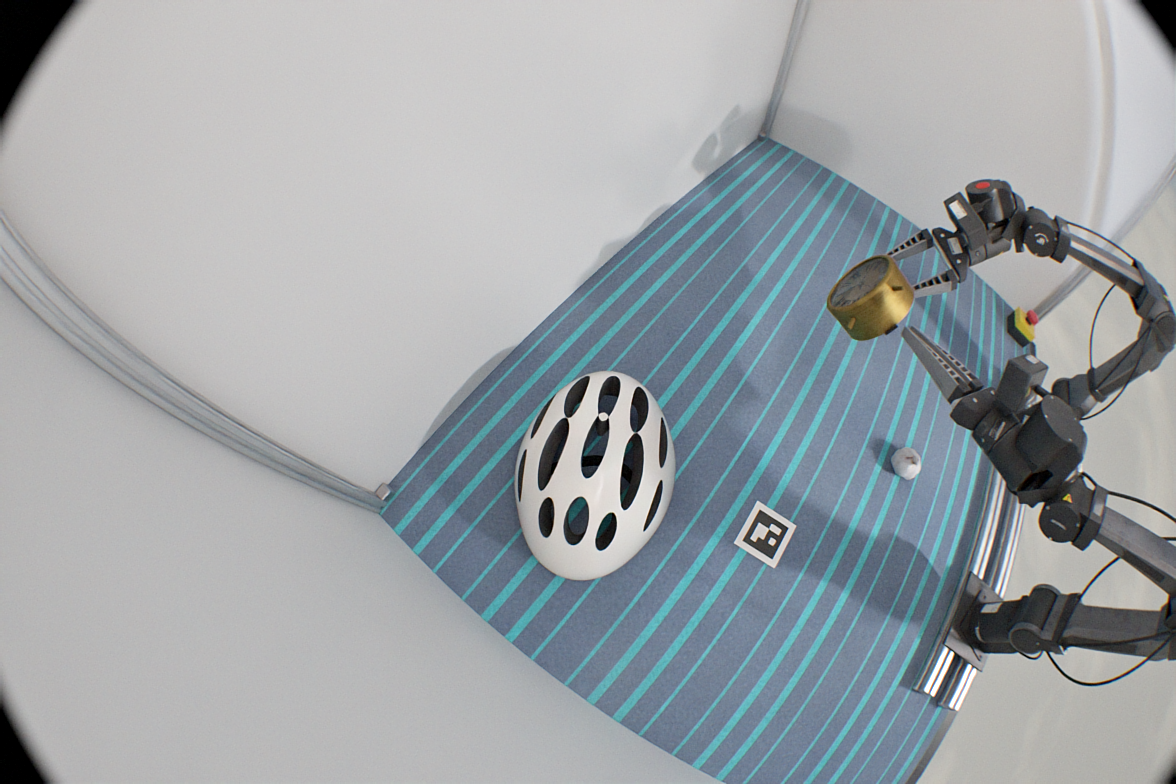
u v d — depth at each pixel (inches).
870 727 15.34
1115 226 12.86
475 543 19.67
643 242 27.98
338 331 12.46
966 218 13.86
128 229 4.09
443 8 7.24
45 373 2.23
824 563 19.40
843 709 16.00
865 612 18.19
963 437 22.44
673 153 24.34
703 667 17.39
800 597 18.71
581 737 11.85
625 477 21.13
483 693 10.44
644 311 25.46
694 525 20.29
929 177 26.70
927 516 20.28
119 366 5.03
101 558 2.37
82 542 2.10
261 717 3.39
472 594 18.63
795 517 20.44
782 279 27.07
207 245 6.51
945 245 16.79
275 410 11.56
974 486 20.98
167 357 6.79
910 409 23.20
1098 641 6.77
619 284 26.31
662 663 17.50
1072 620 8.93
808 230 29.55
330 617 7.74
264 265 8.49
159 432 6.04
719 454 21.82
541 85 12.45
